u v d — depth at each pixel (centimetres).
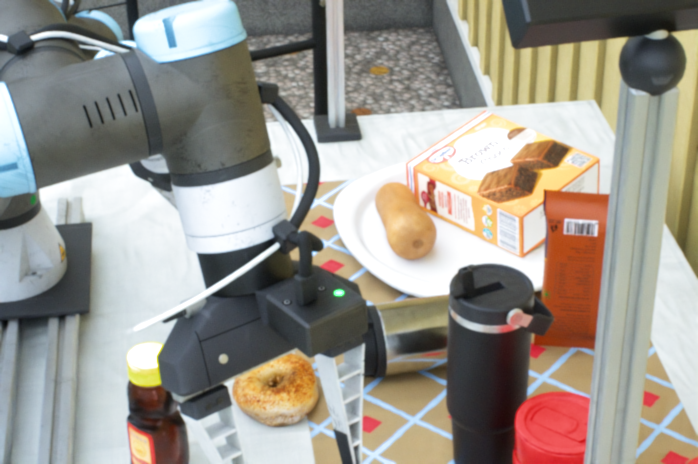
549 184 174.1
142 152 84.2
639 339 67.5
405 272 170.9
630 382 68.9
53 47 86.4
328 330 82.6
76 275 166.7
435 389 154.3
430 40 423.4
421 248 170.6
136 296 169.4
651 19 58.4
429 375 156.3
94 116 81.9
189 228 87.1
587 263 151.9
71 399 149.1
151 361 135.1
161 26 82.8
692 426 148.8
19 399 153.8
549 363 157.8
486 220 174.3
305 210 87.4
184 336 87.3
